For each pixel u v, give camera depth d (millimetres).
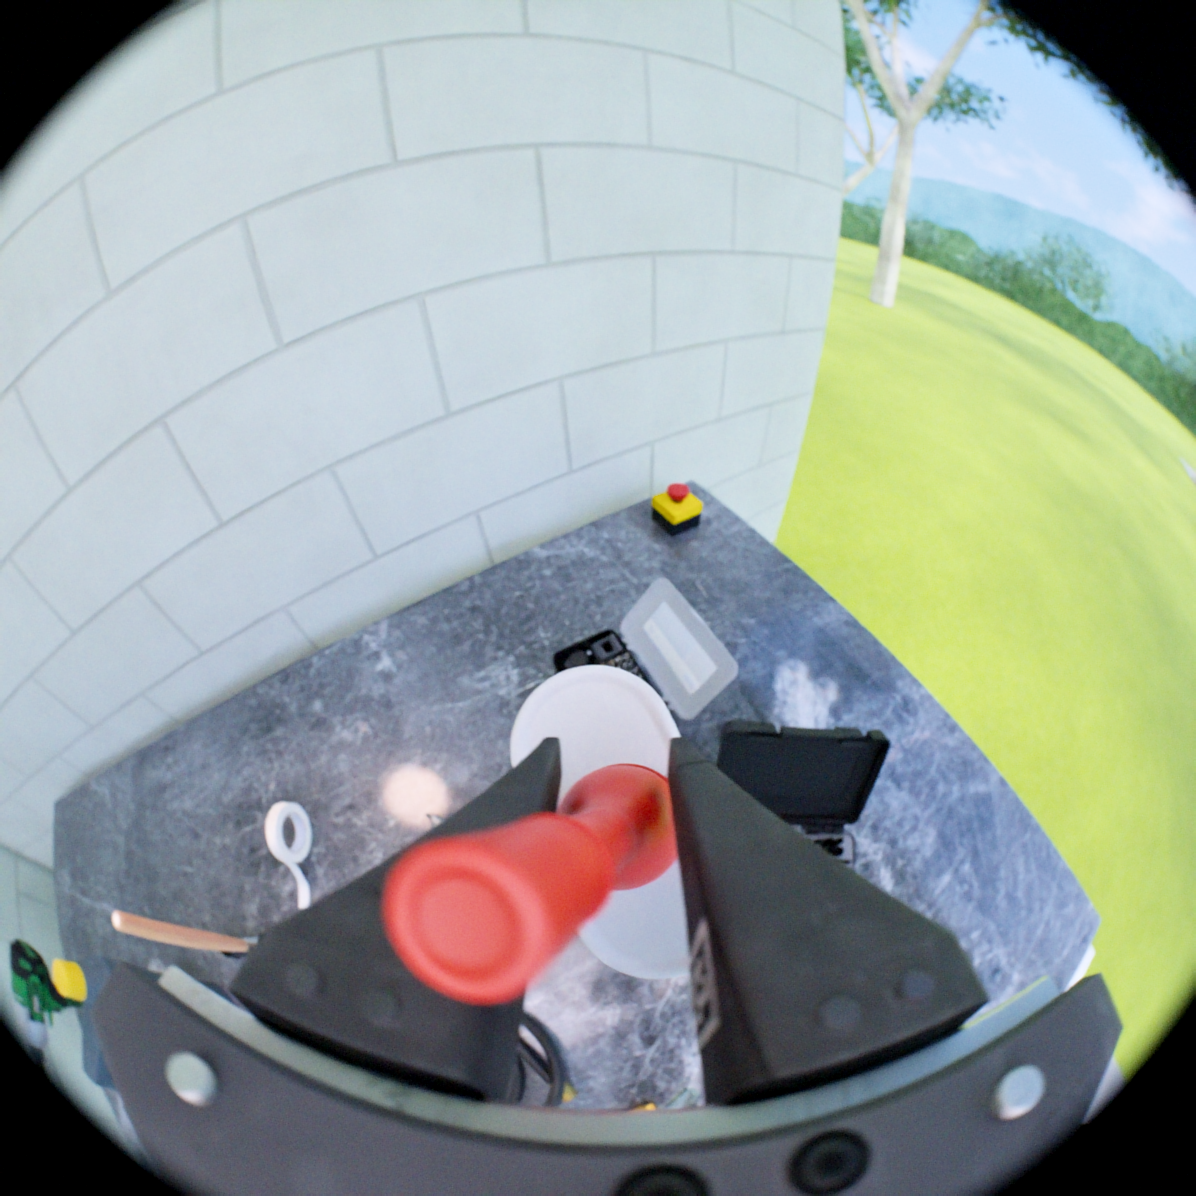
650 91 369
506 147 380
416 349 539
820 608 691
